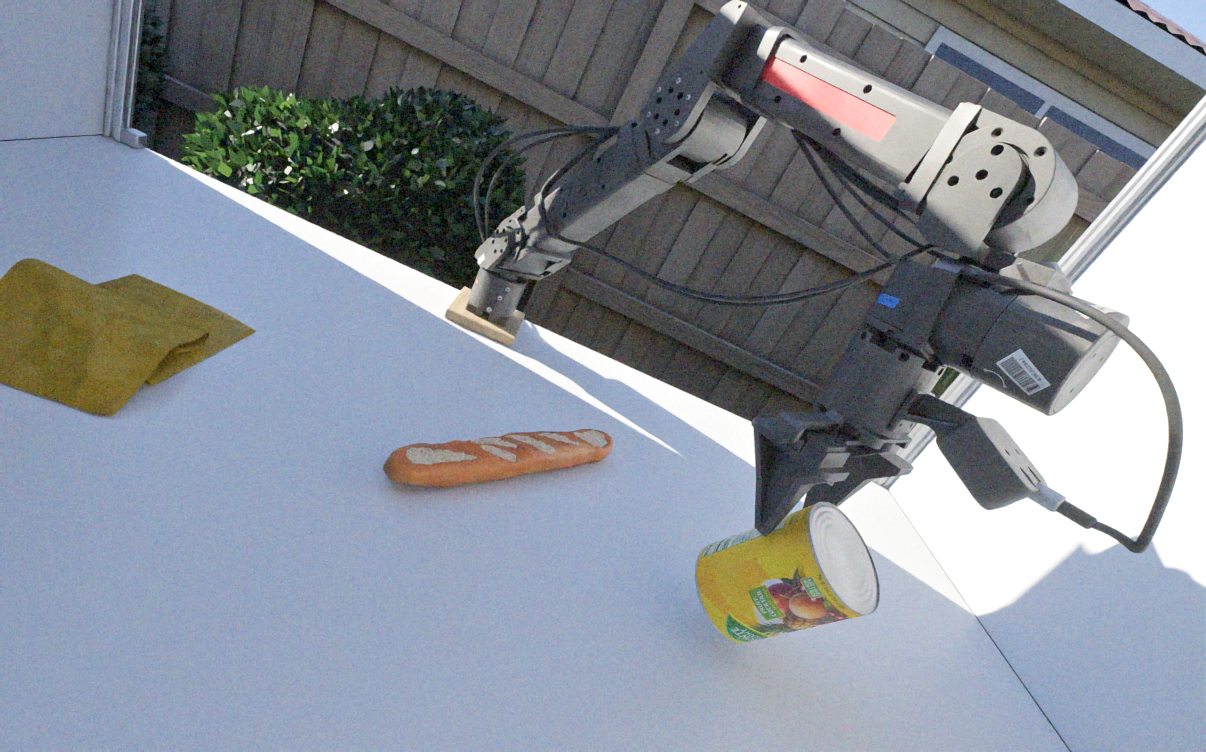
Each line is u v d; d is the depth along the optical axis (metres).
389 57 2.385
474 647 0.353
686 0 2.161
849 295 2.668
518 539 0.448
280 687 0.287
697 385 2.925
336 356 0.545
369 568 0.367
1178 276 0.619
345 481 0.420
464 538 0.424
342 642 0.320
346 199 1.466
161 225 0.603
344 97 2.449
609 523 0.514
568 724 0.337
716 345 2.765
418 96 1.820
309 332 0.558
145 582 0.301
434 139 1.691
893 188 2.473
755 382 2.897
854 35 2.248
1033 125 2.340
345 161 1.516
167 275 0.534
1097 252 0.718
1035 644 0.593
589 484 0.551
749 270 2.649
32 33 0.588
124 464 0.353
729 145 0.506
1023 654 0.599
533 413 0.615
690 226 2.583
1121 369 0.631
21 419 0.349
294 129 1.461
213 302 0.530
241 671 0.286
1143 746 0.483
